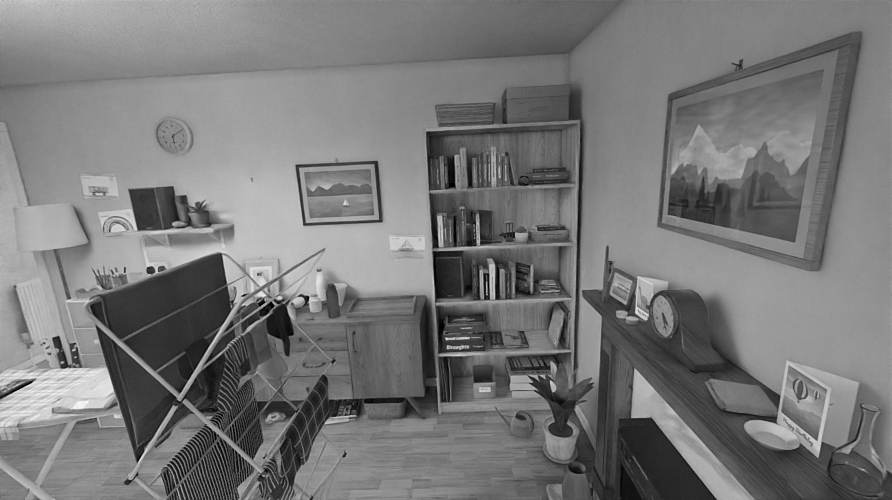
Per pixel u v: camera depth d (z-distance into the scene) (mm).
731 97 1023
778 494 794
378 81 2481
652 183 1474
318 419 1329
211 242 2741
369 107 2517
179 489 1050
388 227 2689
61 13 1514
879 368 702
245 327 1294
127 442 2471
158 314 1062
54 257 2791
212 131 2572
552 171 2312
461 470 2111
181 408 1140
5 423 1208
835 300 779
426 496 1954
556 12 1746
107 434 2560
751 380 986
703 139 1142
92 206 2702
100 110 2558
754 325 995
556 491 1899
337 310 2416
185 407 1202
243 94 2516
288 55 2182
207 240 2738
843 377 726
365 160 2592
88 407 1246
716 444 982
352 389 2464
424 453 2250
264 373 1223
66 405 1252
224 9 1549
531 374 2567
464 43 2121
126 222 2721
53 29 1664
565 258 2519
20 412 1264
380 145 2568
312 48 2081
